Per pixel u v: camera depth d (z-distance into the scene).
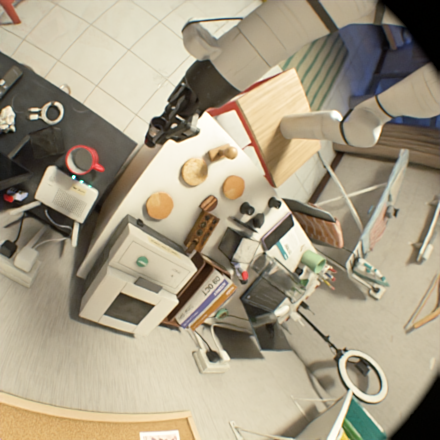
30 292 0.343
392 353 0.561
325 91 1.251
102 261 0.395
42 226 0.574
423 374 0.330
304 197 1.640
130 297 0.477
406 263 0.727
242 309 0.741
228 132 0.935
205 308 0.518
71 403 0.207
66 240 0.618
